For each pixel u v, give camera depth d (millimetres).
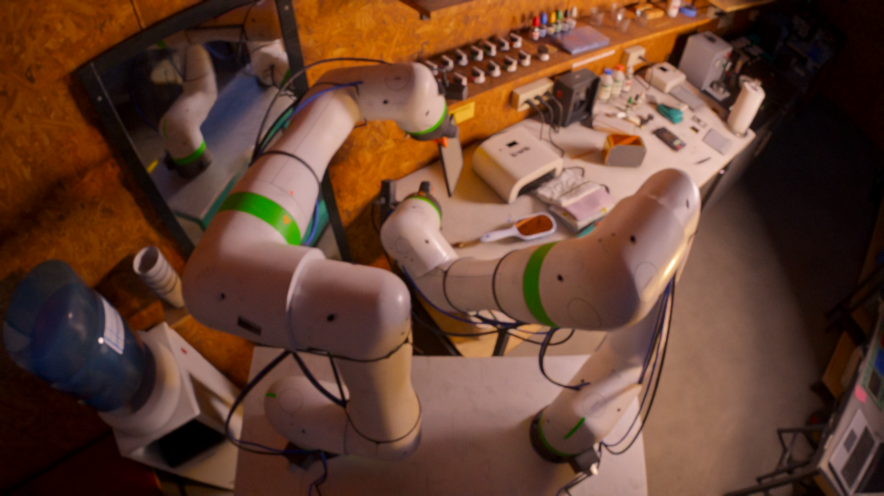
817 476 1038
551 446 877
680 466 1700
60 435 1128
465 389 1044
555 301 548
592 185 1393
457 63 1151
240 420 1383
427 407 1017
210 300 461
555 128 1606
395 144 1327
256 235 507
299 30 866
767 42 2366
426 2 836
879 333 1226
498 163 1366
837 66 3400
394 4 961
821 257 2385
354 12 915
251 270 462
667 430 1809
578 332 2117
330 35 924
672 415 1851
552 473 921
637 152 1442
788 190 2750
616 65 1756
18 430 947
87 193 763
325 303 457
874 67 2913
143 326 1141
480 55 1156
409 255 846
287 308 452
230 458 1327
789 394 1849
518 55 1153
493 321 783
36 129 580
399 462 938
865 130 3415
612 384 793
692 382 1941
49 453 1130
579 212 1325
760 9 2374
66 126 633
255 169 571
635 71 1895
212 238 489
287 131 652
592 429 751
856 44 2999
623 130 1567
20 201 633
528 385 1049
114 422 884
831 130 3346
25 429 973
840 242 2468
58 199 712
